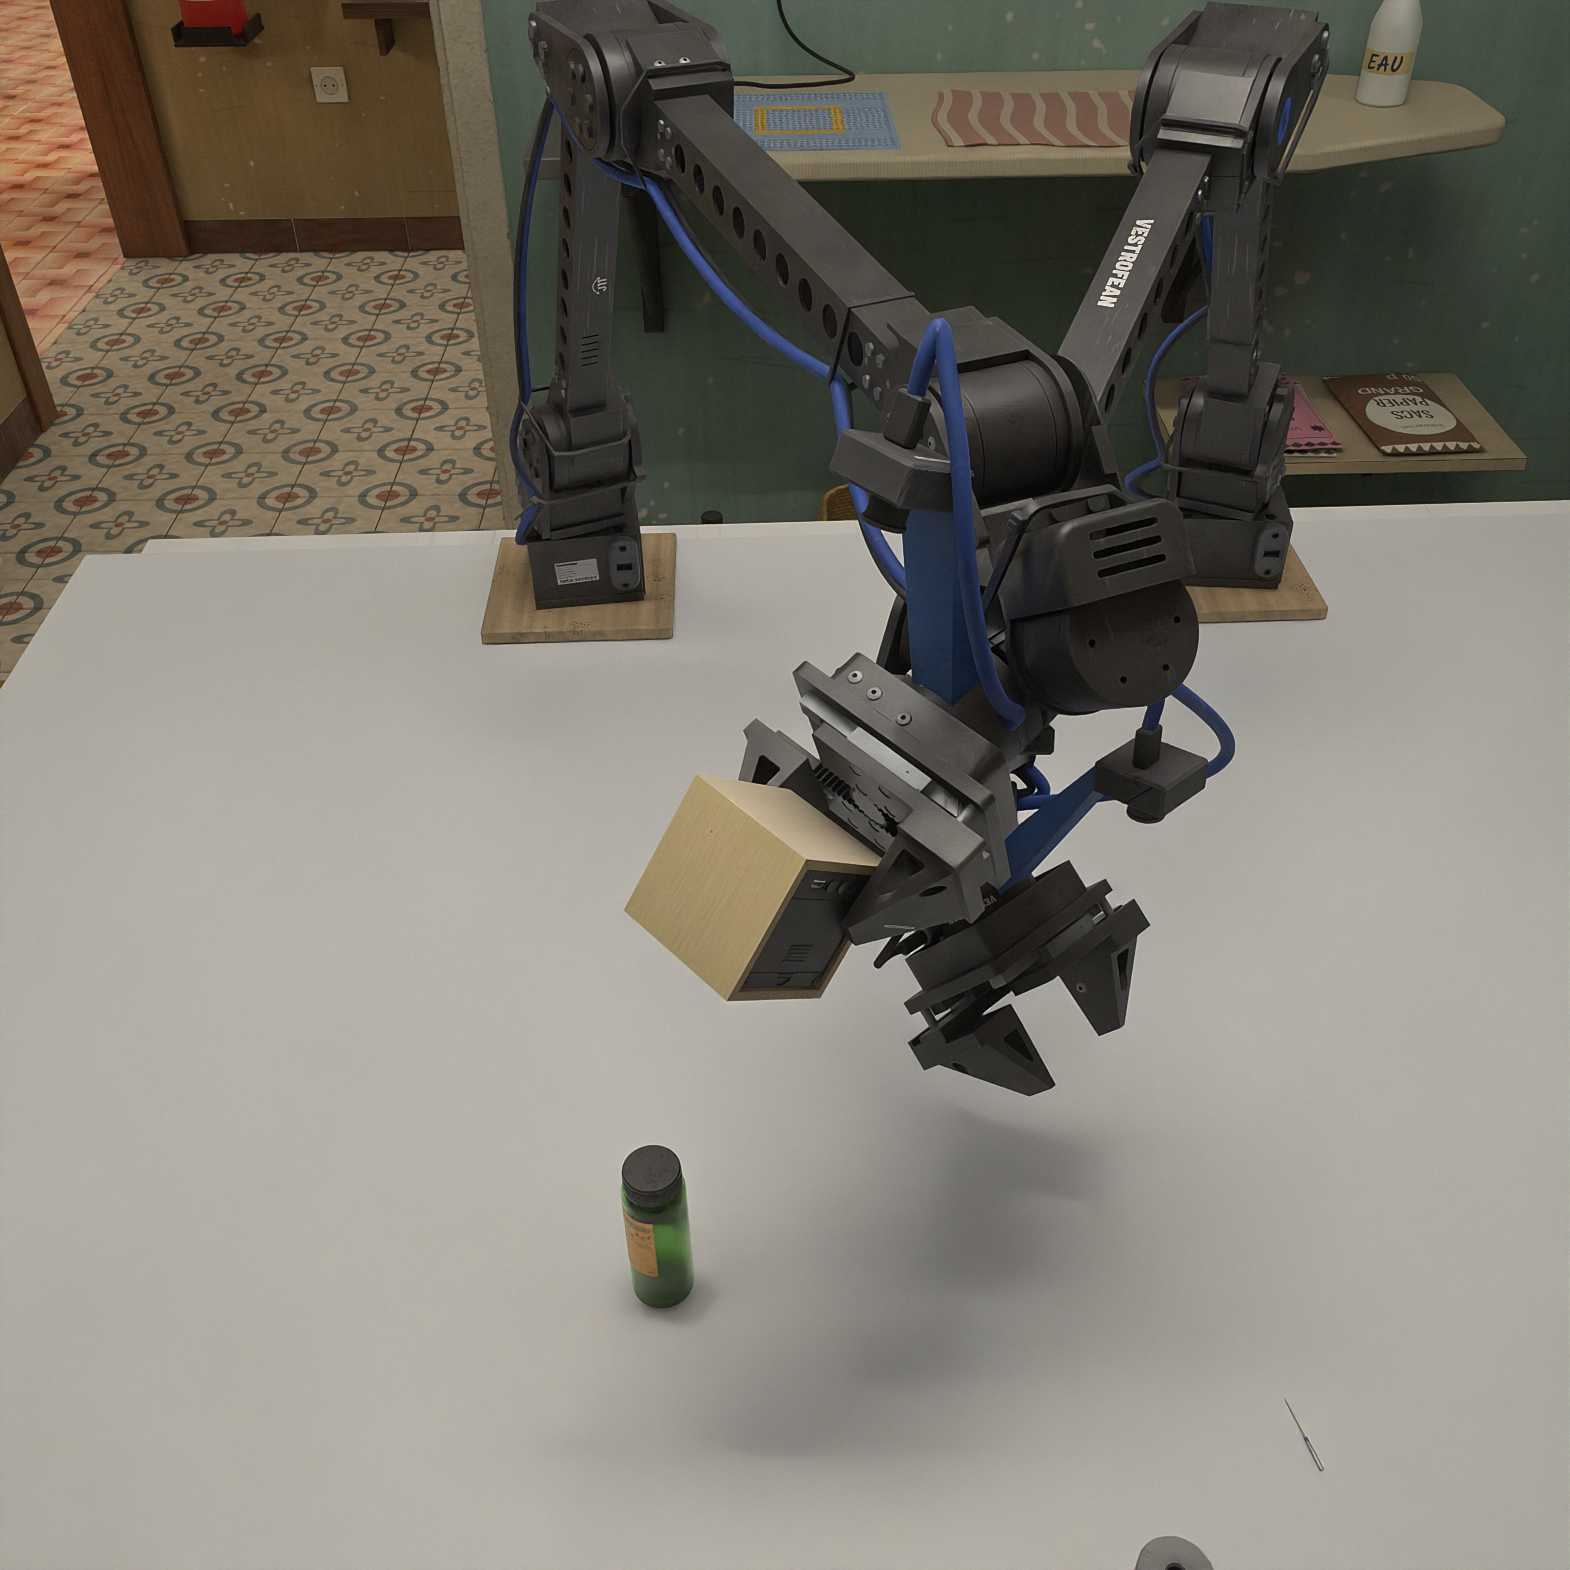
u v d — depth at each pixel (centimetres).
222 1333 80.1
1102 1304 80.9
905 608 73.6
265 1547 71.5
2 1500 73.4
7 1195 87.1
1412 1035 95.4
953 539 54.6
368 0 367.9
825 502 236.1
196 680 127.3
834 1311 80.8
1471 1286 81.6
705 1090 92.5
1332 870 107.5
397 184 399.9
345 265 402.3
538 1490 73.4
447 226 406.8
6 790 116.1
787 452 249.0
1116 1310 80.6
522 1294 81.8
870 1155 88.6
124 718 123.2
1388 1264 82.7
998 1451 74.7
